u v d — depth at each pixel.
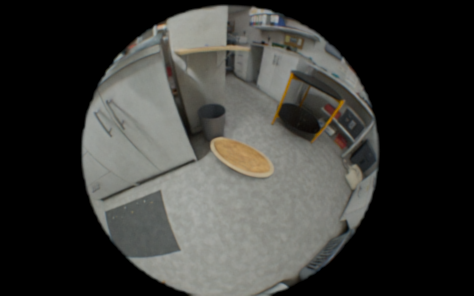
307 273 0.284
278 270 0.432
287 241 0.567
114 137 0.349
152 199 0.686
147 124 0.425
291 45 1.189
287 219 0.665
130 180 0.610
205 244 0.557
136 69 0.229
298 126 1.016
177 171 0.849
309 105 1.584
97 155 0.318
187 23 0.323
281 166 0.930
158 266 0.387
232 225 0.643
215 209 0.701
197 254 0.509
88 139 0.226
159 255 0.450
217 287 0.352
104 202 0.553
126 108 0.310
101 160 0.354
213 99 0.916
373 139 0.634
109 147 0.357
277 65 1.252
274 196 0.770
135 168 0.567
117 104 0.270
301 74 0.797
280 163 0.948
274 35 1.301
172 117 0.476
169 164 0.727
